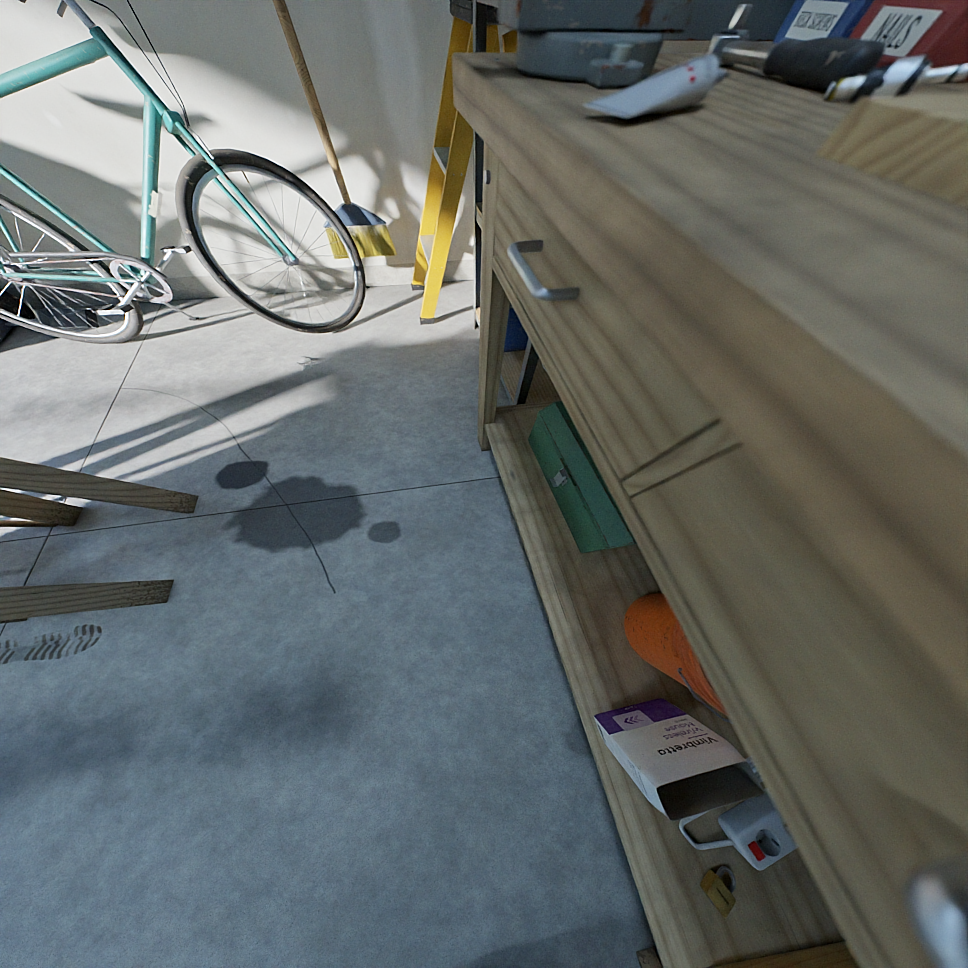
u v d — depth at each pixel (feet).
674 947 1.384
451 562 2.938
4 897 1.857
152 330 4.677
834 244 0.322
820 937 1.405
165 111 2.613
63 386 4.045
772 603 0.440
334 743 2.246
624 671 1.925
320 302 5.130
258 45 2.902
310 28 2.858
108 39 2.332
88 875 1.906
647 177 0.416
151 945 1.776
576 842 2.012
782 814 0.510
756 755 0.536
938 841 0.319
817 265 0.298
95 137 3.290
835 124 0.581
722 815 1.591
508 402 4.025
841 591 0.353
